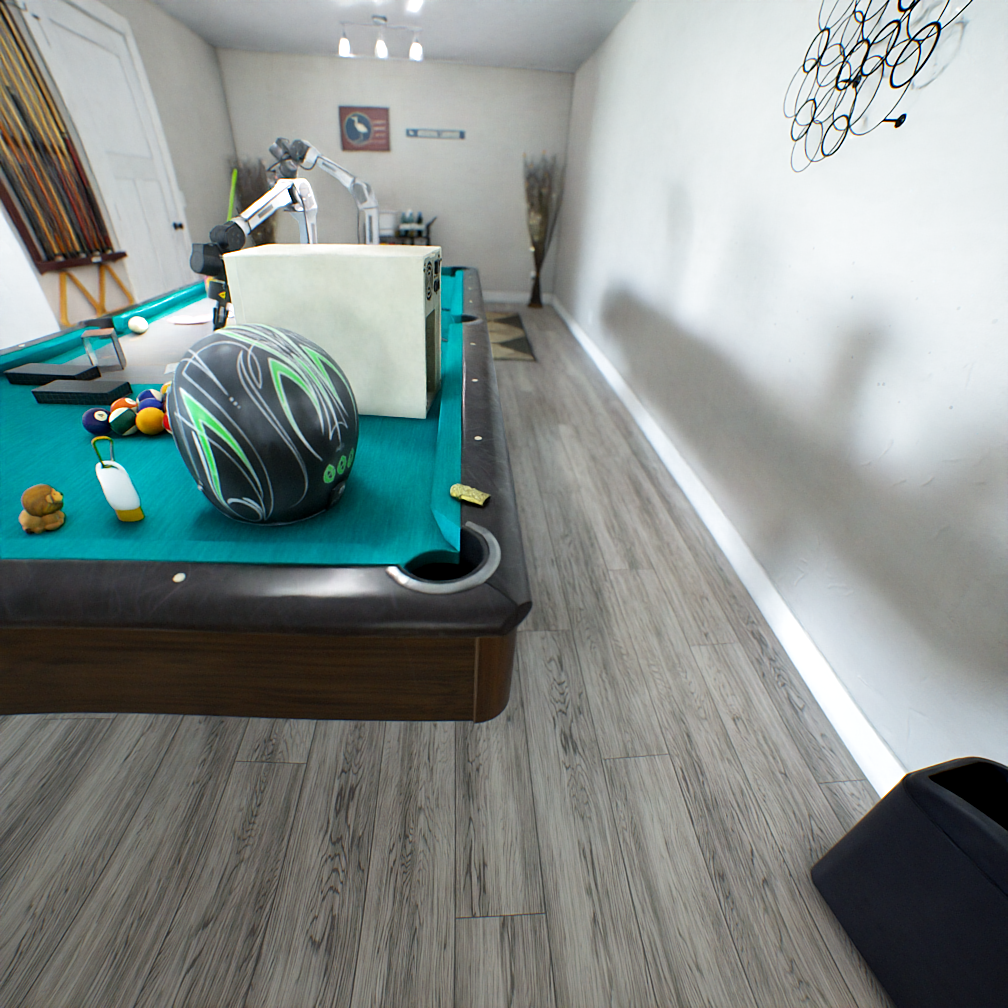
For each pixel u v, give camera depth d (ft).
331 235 16.523
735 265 5.830
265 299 2.950
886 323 3.623
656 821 3.402
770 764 3.783
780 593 5.005
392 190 15.853
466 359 4.051
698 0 6.584
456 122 14.816
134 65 10.222
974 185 2.999
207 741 3.717
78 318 8.802
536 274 17.127
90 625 1.637
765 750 3.889
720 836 3.313
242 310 2.999
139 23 10.467
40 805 3.248
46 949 2.682
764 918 2.912
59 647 1.761
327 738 3.845
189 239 12.407
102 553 1.841
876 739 3.615
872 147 3.728
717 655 4.762
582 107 13.336
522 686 4.402
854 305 3.944
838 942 2.844
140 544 1.903
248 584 1.762
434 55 13.282
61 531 2.138
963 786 2.622
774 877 3.100
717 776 3.699
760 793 3.581
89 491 2.429
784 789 3.607
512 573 1.915
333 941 2.724
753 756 3.844
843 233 4.035
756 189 5.294
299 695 1.986
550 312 17.145
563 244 16.343
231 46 13.329
